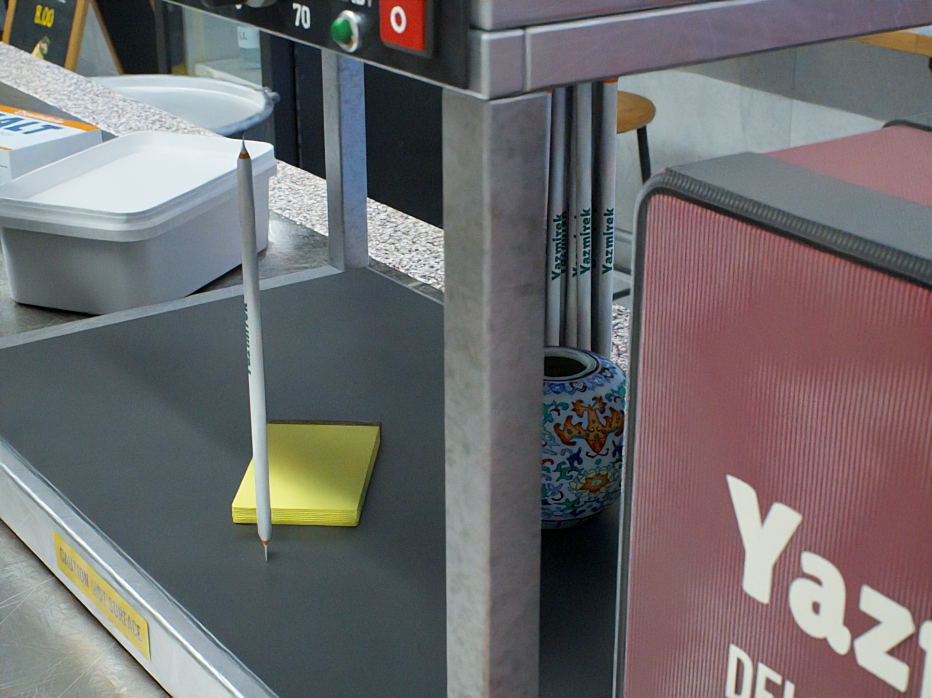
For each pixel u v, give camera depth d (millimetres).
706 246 413
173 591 731
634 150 3640
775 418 404
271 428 874
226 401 931
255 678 666
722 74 3358
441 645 688
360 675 667
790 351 394
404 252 1333
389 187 3916
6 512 872
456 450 481
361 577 742
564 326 862
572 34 437
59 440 882
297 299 1092
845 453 385
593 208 851
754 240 398
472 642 498
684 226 418
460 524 488
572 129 822
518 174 443
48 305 1203
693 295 421
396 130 3877
